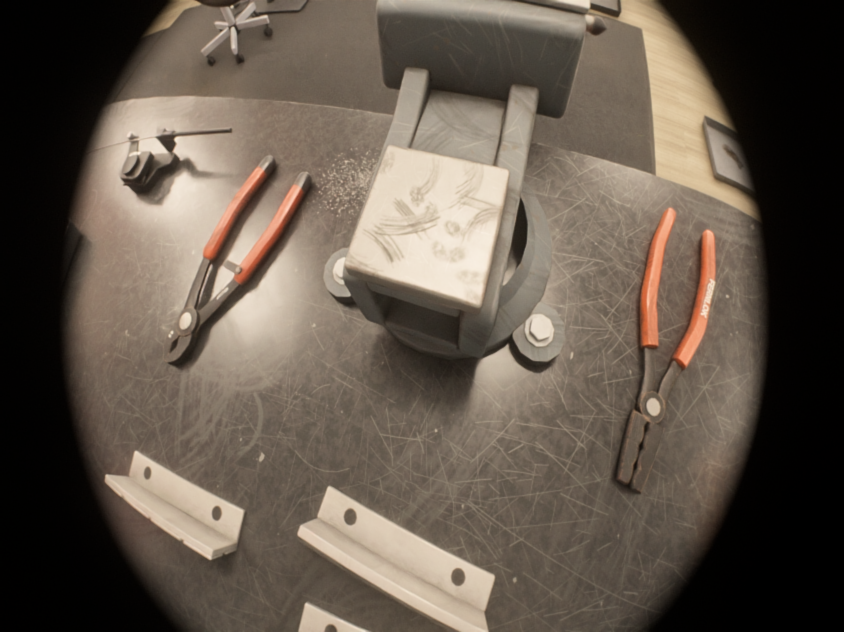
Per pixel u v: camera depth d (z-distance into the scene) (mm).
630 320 232
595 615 175
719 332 219
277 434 236
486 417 223
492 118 185
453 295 144
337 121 332
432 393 233
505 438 217
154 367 266
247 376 253
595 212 263
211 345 266
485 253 149
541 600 183
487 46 169
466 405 227
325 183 306
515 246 262
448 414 227
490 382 230
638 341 226
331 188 303
